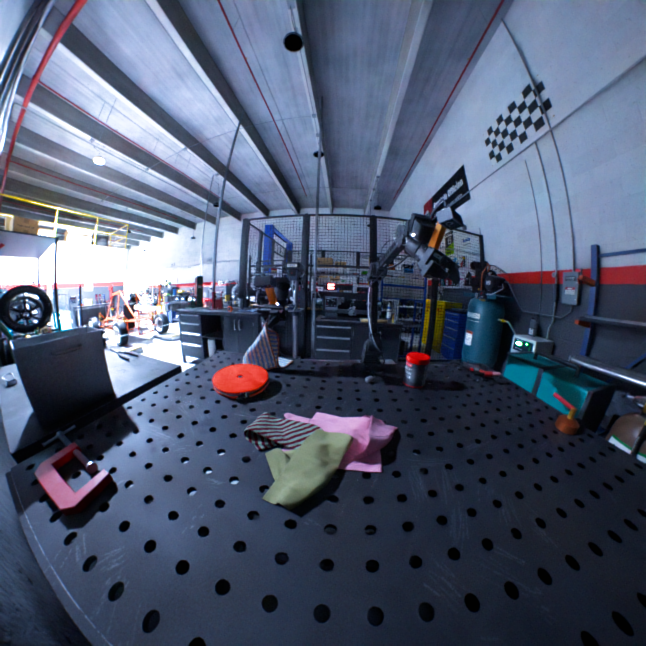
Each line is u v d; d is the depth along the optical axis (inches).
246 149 176.50
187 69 48.24
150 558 2.36
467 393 18.11
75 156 65.77
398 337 90.58
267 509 6.78
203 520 5.13
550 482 4.06
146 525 3.58
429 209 182.66
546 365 18.81
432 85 64.73
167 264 438.82
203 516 5.36
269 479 8.95
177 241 442.19
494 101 40.82
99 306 145.83
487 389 18.08
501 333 76.95
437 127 110.93
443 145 116.04
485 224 93.39
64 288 100.43
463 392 18.51
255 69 63.69
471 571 2.26
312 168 234.78
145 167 132.31
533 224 51.57
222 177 211.37
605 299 21.16
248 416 15.28
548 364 19.00
